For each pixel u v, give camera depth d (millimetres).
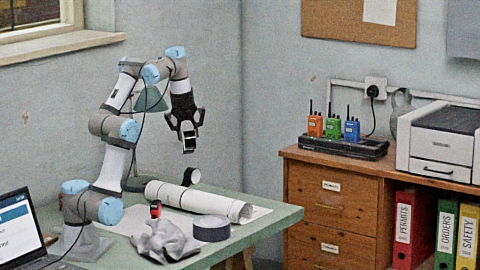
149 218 3122
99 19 3506
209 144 4050
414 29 3571
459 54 3398
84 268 2678
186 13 3788
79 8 3528
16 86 3119
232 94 4129
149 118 3705
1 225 2639
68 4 3515
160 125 3766
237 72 4134
